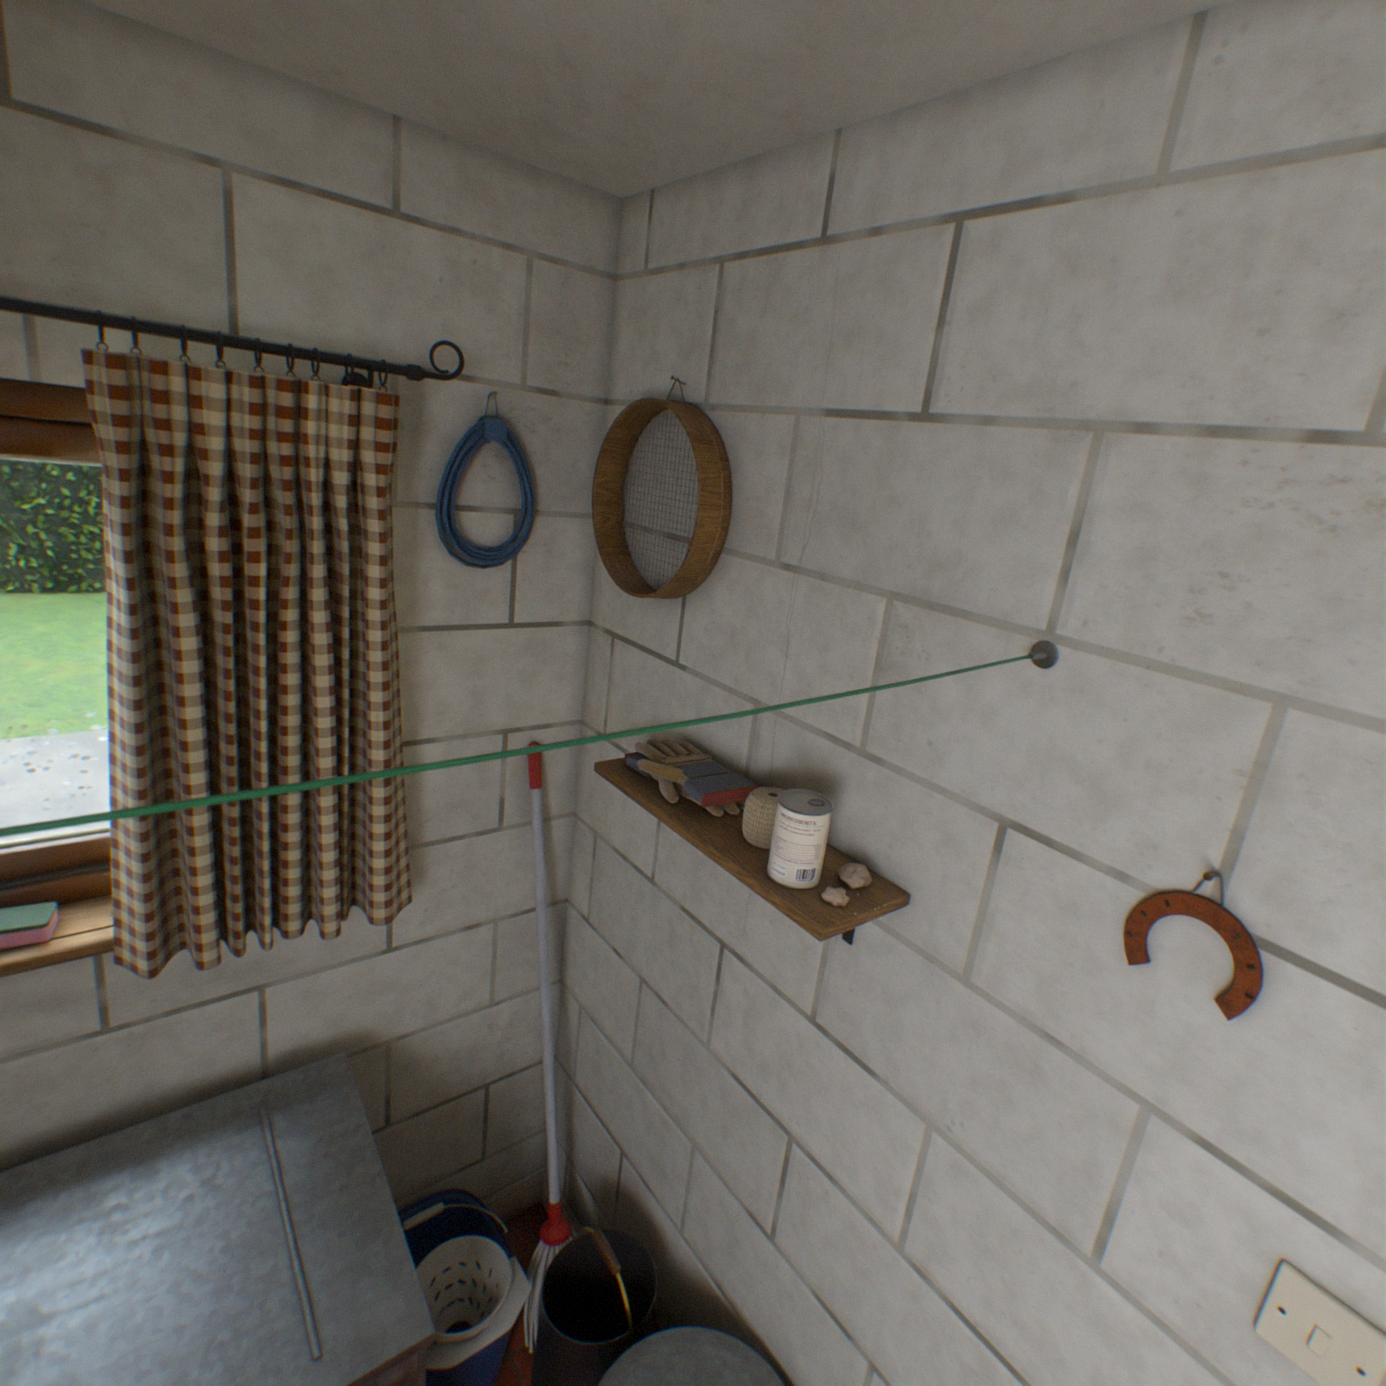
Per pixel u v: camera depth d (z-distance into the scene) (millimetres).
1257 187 674
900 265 966
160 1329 1059
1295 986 696
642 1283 1543
